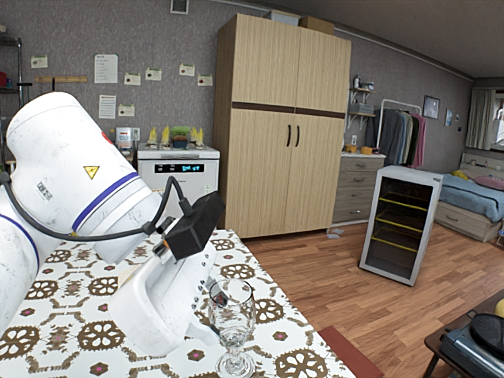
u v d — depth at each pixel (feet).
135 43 7.697
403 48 11.458
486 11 6.447
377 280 6.776
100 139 0.946
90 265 2.585
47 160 0.822
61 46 6.918
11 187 0.817
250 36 7.037
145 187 1.009
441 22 7.860
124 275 2.457
